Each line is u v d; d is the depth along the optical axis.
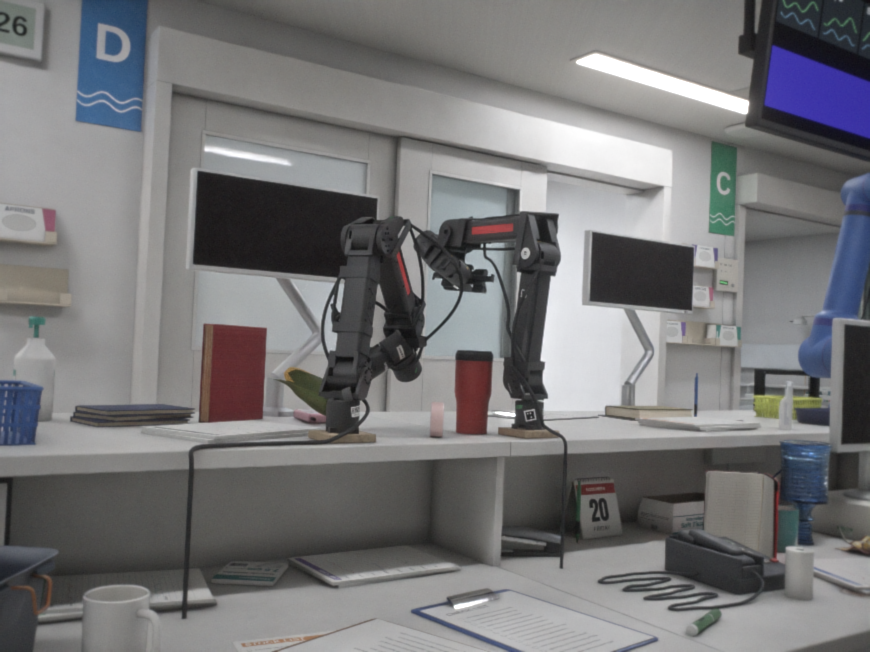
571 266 6.459
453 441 1.630
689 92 4.328
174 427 1.554
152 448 1.332
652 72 4.064
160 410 1.704
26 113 3.121
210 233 1.938
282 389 2.069
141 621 1.071
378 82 3.766
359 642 1.206
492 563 1.694
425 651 1.180
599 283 2.609
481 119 4.079
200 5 3.478
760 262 9.366
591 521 2.003
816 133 2.801
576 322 6.383
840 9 2.791
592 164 4.479
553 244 1.833
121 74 3.302
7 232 3.017
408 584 1.537
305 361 3.692
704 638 1.304
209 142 3.472
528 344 1.761
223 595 1.422
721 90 4.308
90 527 1.493
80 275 3.224
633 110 4.734
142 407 1.725
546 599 1.479
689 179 5.124
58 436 1.440
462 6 3.415
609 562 1.768
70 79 3.205
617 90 4.395
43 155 3.153
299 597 1.429
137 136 3.340
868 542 1.945
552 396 6.563
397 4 3.422
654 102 4.572
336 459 1.469
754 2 2.746
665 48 3.779
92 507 1.495
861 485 2.219
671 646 1.261
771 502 1.815
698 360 5.168
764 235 9.047
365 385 1.564
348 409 1.539
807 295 8.877
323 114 3.619
